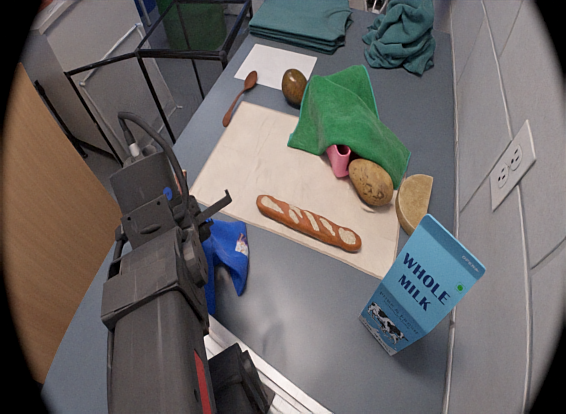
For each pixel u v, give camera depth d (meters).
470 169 0.549
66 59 1.199
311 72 0.826
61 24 1.114
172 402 0.124
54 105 1.544
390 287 0.342
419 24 0.747
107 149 1.653
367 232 0.564
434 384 0.425
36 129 0.755
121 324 0.162
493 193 0.420
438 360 0.442
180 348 0.146
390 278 0.338
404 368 0.441
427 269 0.297
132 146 0.314
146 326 0.158
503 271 0.349
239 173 0.650
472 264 0.257
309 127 0.702
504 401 0.268
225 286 0.522
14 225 0.687
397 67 0.828
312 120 0.692
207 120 0.743
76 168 0.950
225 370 0.284
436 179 0.622
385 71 0.819
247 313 0.496
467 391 0.357
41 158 0.787
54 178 0.850
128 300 0.167
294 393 0.398
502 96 0.455
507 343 0.298
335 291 0.509
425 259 0.297
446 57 0.854
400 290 0.331
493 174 0.432
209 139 0.708
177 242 0.199
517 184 0.361
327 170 0.644
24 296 0.725
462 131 0.644
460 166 0.612
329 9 0.946
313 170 0.646
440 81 0.793
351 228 0.568
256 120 0.734
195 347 0.165
